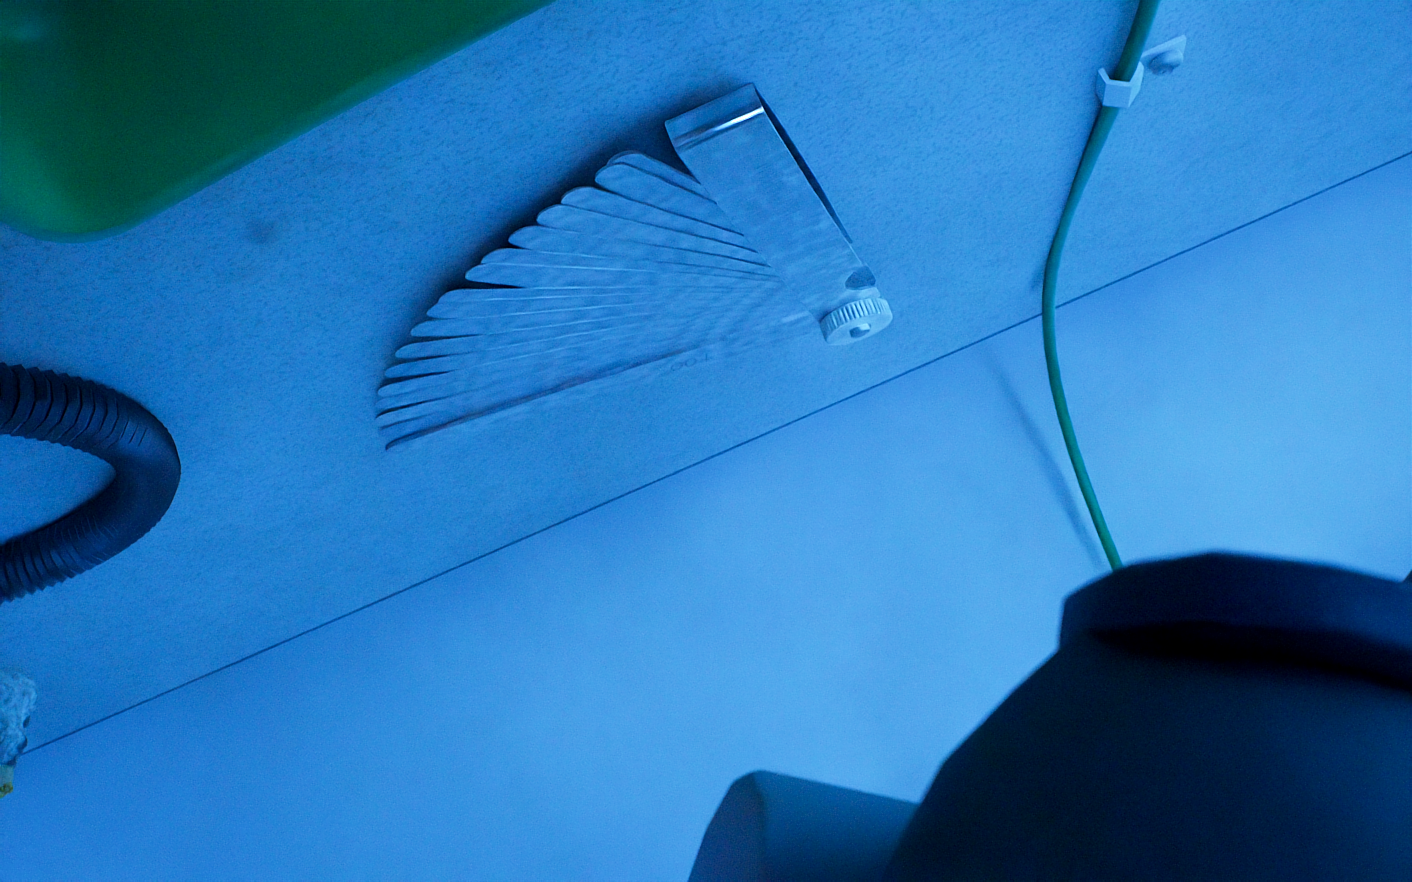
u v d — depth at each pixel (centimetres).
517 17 12.8
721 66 20.9
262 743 40.9
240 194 19.2
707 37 20.0
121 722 41.9
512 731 39.8
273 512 29.6
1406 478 37.3
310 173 19.4
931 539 39.2
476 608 40.9
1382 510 37.2
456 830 39.3
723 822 7.1
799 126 23.3
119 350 21.6
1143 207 32.4
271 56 13.2
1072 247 33.0
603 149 21.7
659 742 39.0
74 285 19.6
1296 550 37.3
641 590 40.2
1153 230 34.0
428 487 31.6
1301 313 39.0
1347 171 35.4
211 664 37.3
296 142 18.7
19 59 13.6
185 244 19.8
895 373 36.5
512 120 20.1
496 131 20.2
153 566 29.8
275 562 32.3
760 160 21.6
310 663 41.3
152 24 13.7
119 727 41.8
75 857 41.0
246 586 33.0
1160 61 25.3
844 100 23.1
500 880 38.7
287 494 29.1
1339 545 37.2
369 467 29.4
